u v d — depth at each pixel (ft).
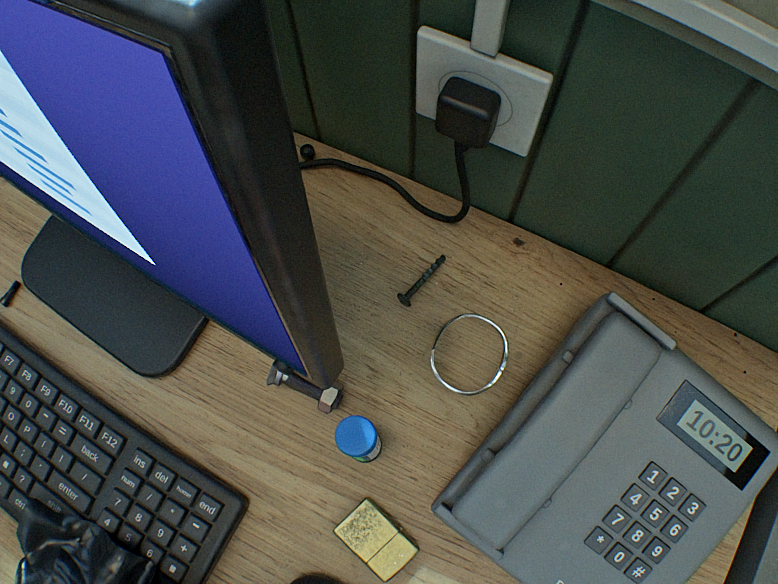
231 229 0.576
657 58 0.920
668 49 0.889
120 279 1.612
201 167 0.476
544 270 1.639
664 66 0.927
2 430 1.459
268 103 0.428
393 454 1.491
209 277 0.830
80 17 0.357
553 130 1.246
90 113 0.513
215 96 0.372
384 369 1.561
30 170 0.963
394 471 1.477
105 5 0.332
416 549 1.374
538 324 1.591
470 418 1.516
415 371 1.557
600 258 1.643
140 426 1.519
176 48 0.335
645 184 1.249
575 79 1.073
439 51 1.115
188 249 0.756
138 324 1.569
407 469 1.478
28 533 1.295
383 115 1.514
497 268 1.643
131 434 1.449
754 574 1.413
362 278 1.641
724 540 1.387
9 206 1.747
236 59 0.361
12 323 1.617
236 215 0.536
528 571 1.324
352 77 1.417
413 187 1.726
